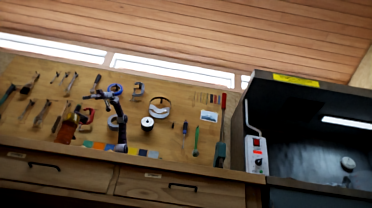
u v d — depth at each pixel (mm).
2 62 2155
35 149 1124
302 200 1173
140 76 2287
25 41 2398
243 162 1598
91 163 1135
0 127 1796
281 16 2211
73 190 1060
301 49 2369
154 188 1111
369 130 2053
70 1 2220
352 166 2009
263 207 1206
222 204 1113
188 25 2294
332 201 1191
